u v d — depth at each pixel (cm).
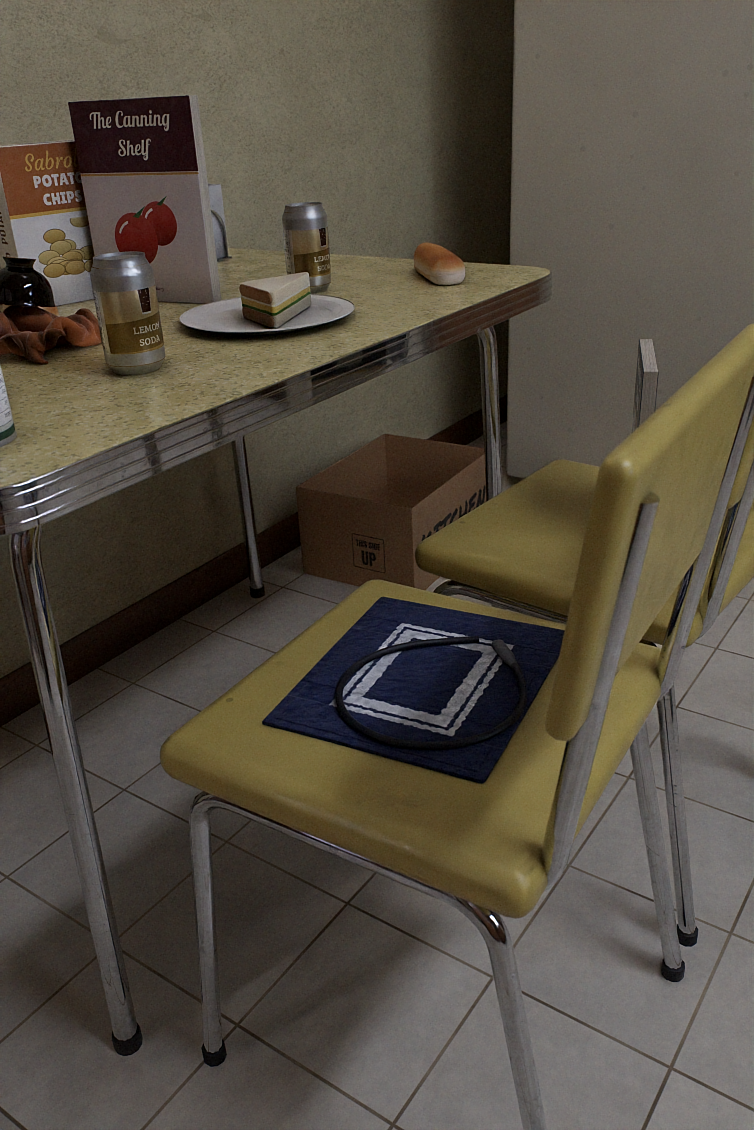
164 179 131.2
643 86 202.2
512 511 134.3
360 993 119.0
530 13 209.5
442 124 249.0
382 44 221.5
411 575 206.9
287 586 218.1
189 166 128.9
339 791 82.5
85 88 160.2
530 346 241.7
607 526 56.2
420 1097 106.4
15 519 76.7
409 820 78.8
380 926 128.4
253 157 195.7
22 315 115.1
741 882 132.2
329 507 210.9
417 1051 111.5
